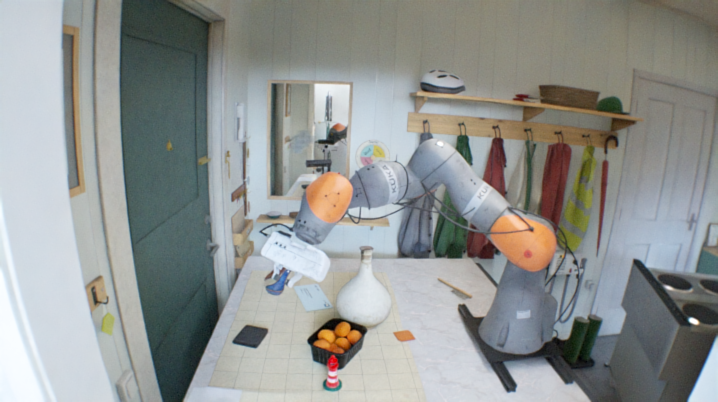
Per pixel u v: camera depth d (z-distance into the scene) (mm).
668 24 2218
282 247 1095
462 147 2218
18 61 269
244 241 2089
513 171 2450
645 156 2473
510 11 2186
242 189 2190
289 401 1022
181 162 1468
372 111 2315
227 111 1853
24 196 297
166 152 1320
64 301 358
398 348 1300
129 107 1030
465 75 2282
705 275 1929
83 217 746
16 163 284
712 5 1862
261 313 1475
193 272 1631
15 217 285
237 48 1930
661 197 2561
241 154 2189
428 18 2184
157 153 1246
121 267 895
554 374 1151
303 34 2178
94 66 732
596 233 2599
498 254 2521
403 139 2367
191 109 1535
